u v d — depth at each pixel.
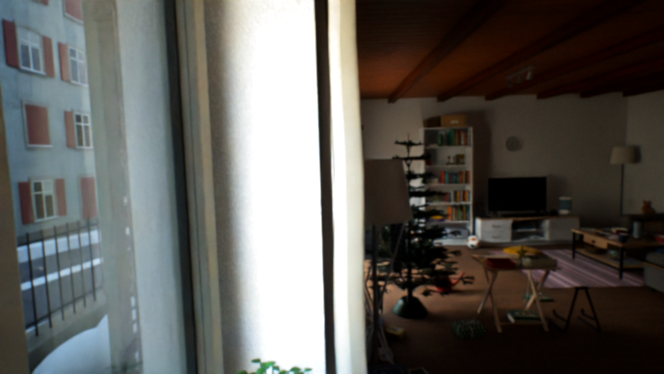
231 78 0.846
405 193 1.650
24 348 0.320
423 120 6.183
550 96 6.021
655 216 5.157
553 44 3.049
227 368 0.903
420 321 3.426
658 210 5.746
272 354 0.900
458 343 3.014
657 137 5.728
